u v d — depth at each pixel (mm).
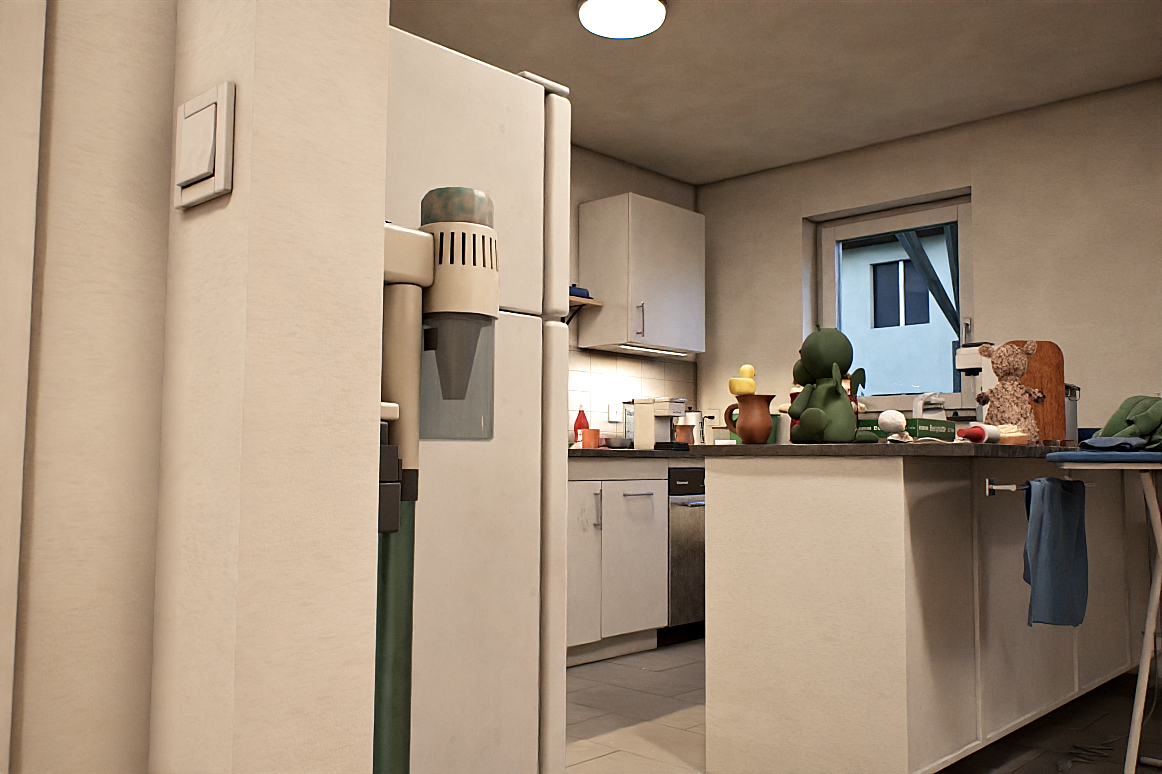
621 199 4743
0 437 711
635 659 4189
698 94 4245
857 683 2367
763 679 2549
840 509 2425
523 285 1494
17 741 721
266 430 725
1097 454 2021
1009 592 2803
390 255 981
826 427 2520
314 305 759
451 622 1365
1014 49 3759
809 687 2455
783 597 2522
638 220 4733
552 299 1540
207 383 755
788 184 5244
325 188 771
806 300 5171
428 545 1342
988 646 2675
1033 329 4323
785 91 4203
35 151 737
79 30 776
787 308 5203
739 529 2628
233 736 696
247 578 709
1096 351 4139
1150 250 4019
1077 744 2969
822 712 2427
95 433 771
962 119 4530
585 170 4995
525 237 1502
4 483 712
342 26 790
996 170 4476
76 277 766
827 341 2537
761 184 5364
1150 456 2063
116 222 790
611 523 4151
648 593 4306
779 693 2514
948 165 4635
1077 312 4200
